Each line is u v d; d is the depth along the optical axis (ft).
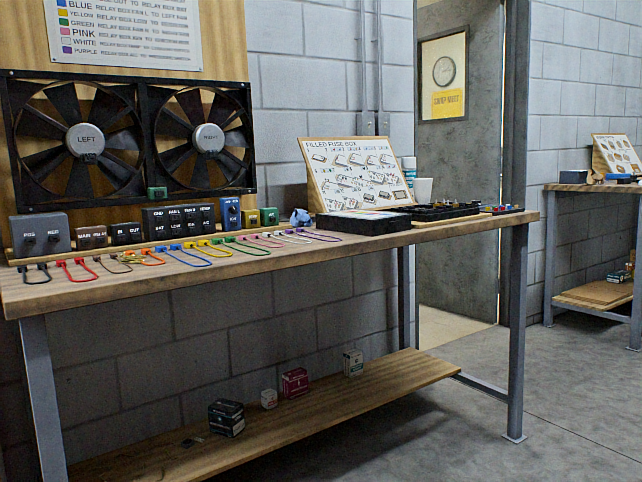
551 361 8.400
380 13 6.802
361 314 7.410
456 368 6.870
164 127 4.779
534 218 5.639
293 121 6.346
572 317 10.494
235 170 5.258
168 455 5.111
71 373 5.180
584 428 6.384
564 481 5.394
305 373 6.254
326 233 4.683
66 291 2.941
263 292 6.393
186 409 5.974
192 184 4.980
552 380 7.720
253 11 5.855
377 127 7.004
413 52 7.393
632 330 8.699
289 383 6.114
